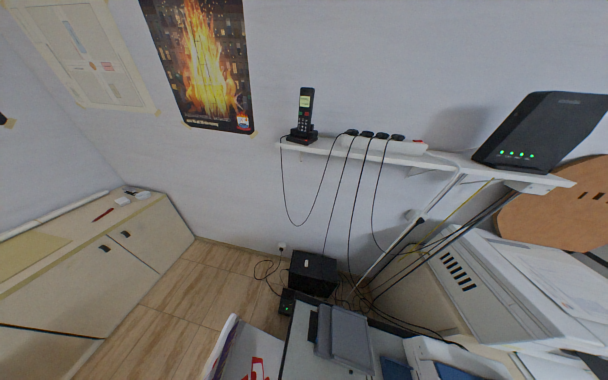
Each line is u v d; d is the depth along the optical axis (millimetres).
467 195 613
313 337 441
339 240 988
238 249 1397
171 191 1049
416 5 350
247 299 1073
